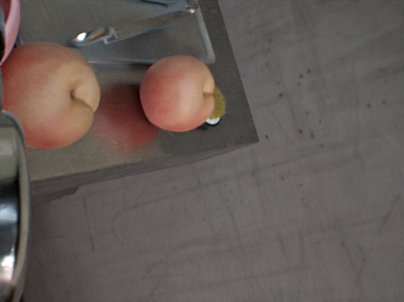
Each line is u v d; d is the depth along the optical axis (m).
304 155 0.798
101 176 0.548
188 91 0.505
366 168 0.748
